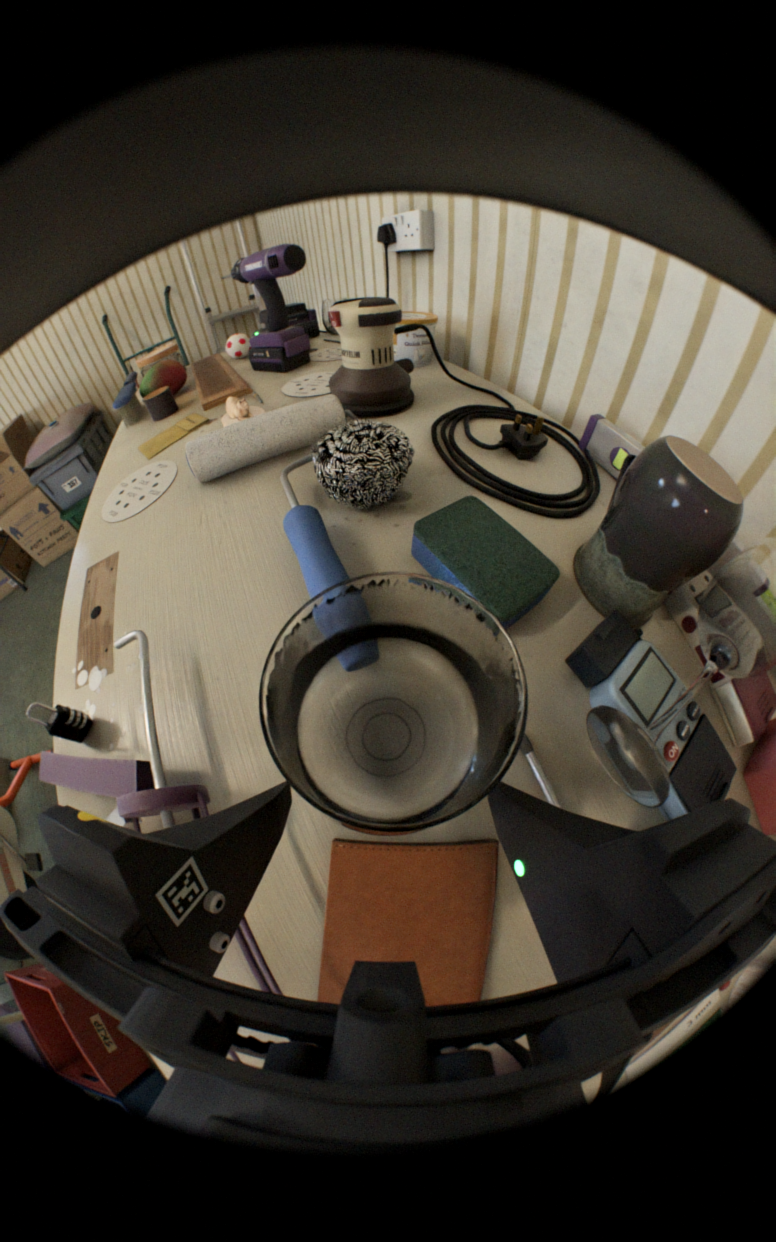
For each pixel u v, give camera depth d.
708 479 0.092
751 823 0.072
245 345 0.604
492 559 0.191
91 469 1.246
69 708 0.165
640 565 0.147
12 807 0.732
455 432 0.333
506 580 0.182
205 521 0.287
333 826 0.146
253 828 0.076
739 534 0.174
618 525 0.156
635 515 0.137
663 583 0.140
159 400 0.444
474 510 0.216
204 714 0.187
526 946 0.090
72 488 1.254
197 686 0.198
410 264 0.430
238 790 0.160
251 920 0.115
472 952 0.090
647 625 0.182
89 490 1.326
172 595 0.242
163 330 1.240
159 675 0.204
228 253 1.015
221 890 0.057
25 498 1.165
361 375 0.332
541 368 0.349
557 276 0.222
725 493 0.086
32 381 1.005
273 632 0.215
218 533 0.275
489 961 0.089
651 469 0.119
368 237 0.461
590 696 0.162
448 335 0.484
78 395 1.258
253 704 0.189
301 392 0.434
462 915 0.104
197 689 0.197
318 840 0.142
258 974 0.091
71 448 1.096
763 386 0.081
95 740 0.178
